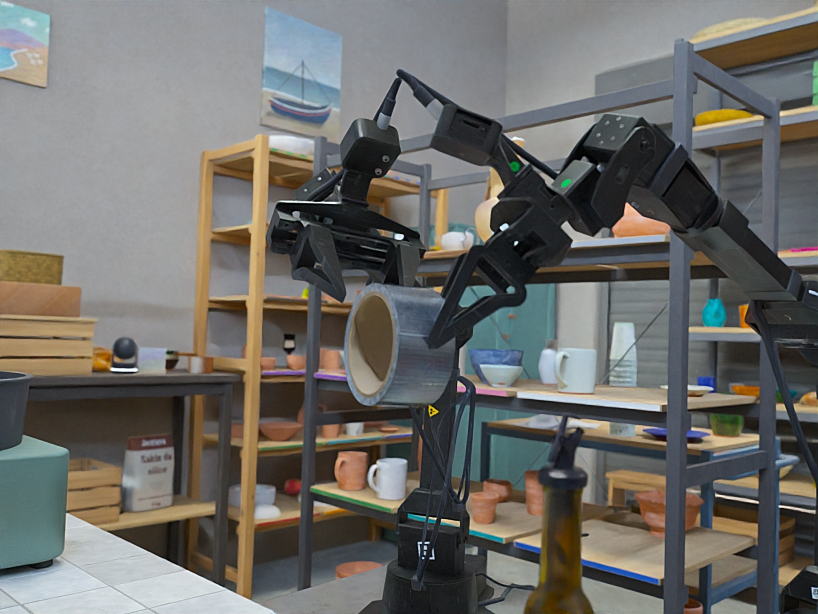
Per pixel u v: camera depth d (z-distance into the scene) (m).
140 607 0.865
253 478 3.269
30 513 0.965
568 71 4.957
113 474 2.954
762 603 1.821
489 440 2.550
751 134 1.904
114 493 2.956
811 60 3.857
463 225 4.227
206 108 3.685
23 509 0.959
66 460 1.010
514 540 1.765
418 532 1.073
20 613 0.836
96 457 3.303
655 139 0.576
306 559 2.312
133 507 3.132
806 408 3.337
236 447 3.791
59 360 2.801
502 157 0.573
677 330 1.512
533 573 3.880
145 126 3.467
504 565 4.001
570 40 4.959
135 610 0.856
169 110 3.550
